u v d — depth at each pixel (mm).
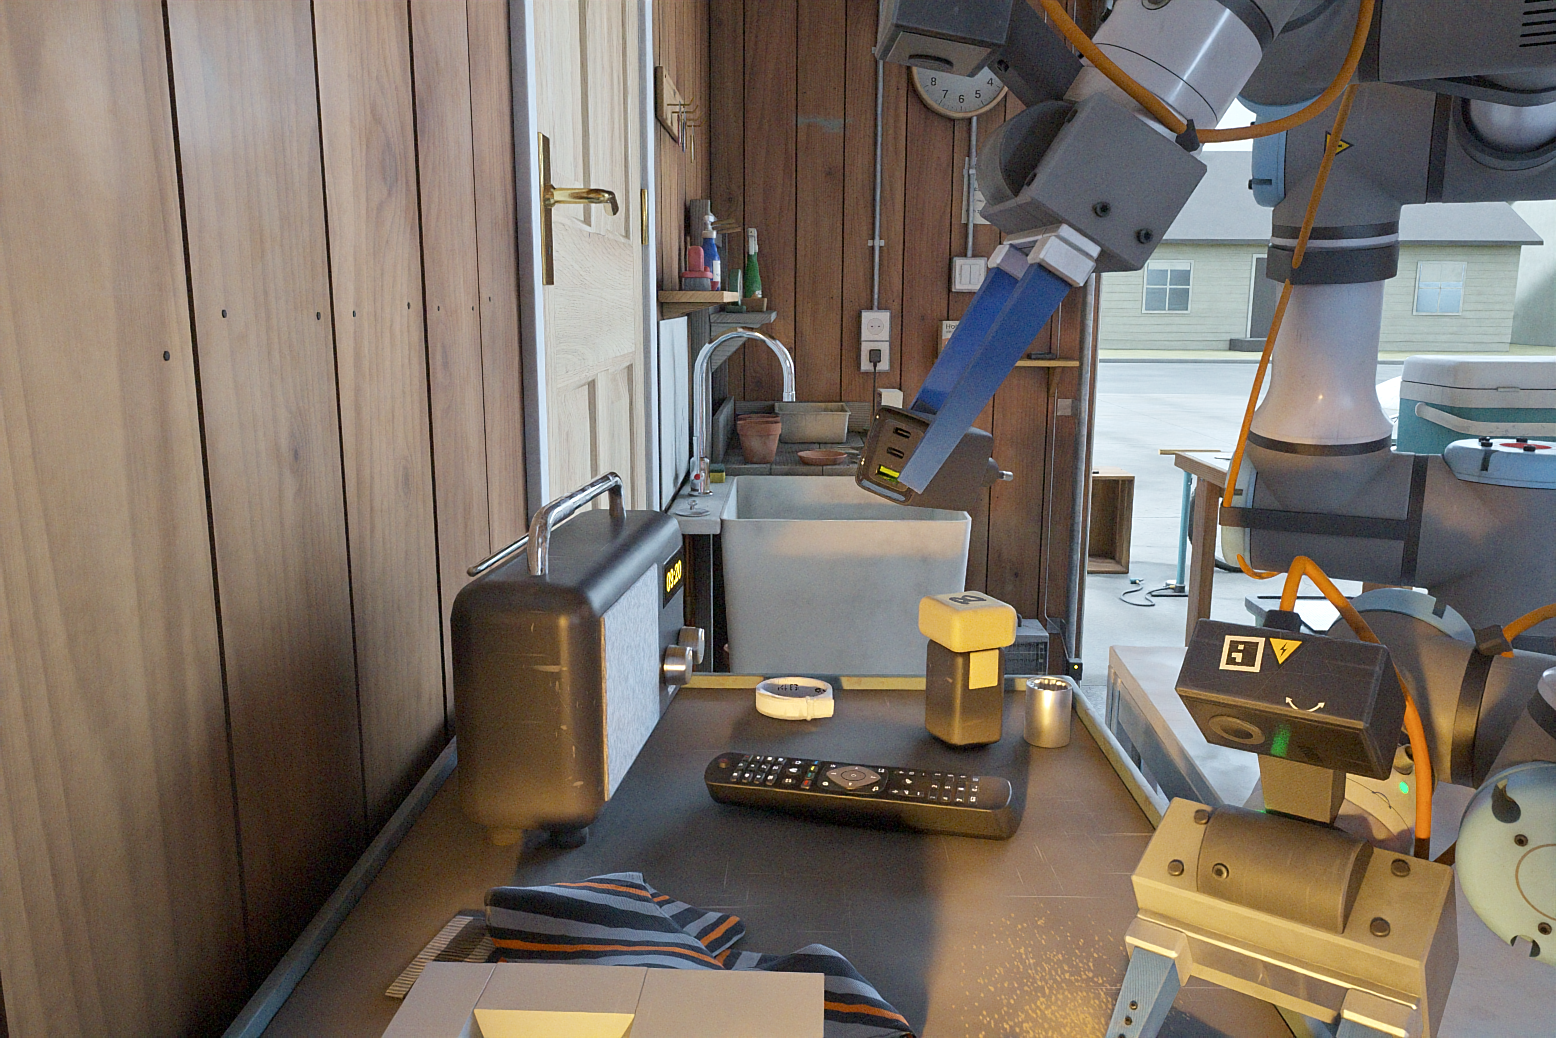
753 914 587
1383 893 412
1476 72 504
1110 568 5473
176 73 476
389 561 732
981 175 495
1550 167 645
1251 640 415
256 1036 487
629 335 1796
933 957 549
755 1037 391
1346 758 404
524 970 429
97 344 423
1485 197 679
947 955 551
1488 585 716
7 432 375
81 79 412
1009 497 3612
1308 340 737
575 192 1164
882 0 3324
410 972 530
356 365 674
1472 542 716
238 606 533
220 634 518
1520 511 700
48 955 397
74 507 410
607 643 637
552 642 617
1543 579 702
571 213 1384
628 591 686
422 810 704
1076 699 880
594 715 633
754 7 3349
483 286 947
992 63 478
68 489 406
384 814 726
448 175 847
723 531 2219
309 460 609
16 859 380
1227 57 449
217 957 514
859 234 3466
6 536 375
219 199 512
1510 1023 480
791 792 683
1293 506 762
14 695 379
